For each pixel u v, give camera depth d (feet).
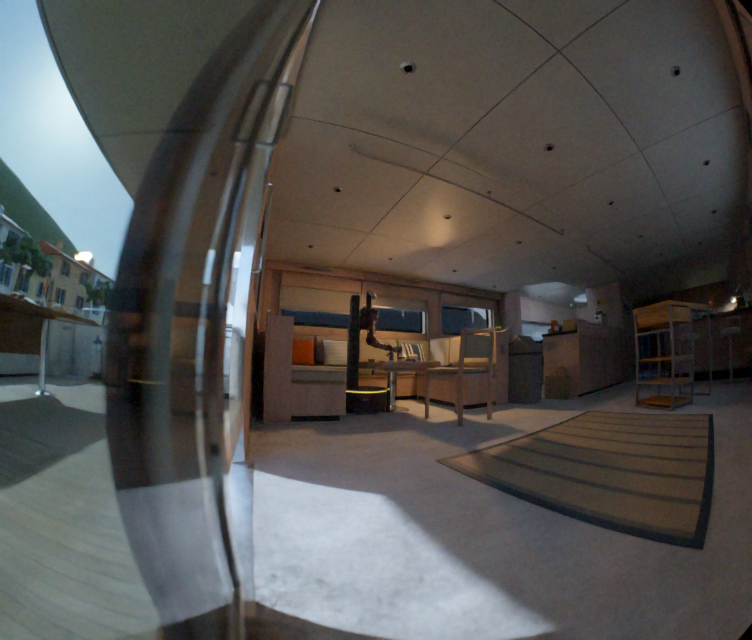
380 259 12.398
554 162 4.929
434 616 1.076
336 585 1.434
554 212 7.084
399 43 2.754
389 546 1.991
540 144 4.489
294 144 5.160
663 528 1.029
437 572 1.567
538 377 9.725
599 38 1.591
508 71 2.932
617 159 4.064
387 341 14.033
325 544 1.991
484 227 8.749
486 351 7.527
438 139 4.945
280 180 6.477
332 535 2.154
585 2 1.112
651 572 0.671
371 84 3.628
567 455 3.666
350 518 2.507
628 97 2.373
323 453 4.704
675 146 2.724
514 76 2.999
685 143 2.450
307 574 1.535
